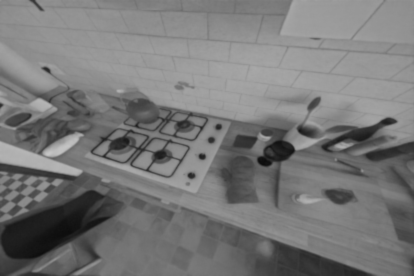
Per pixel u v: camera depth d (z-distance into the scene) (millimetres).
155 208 1286
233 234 1147
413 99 419
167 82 680
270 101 594
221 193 547
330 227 469
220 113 784
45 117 847
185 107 835
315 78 449
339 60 385
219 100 686
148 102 702
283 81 492
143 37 499
